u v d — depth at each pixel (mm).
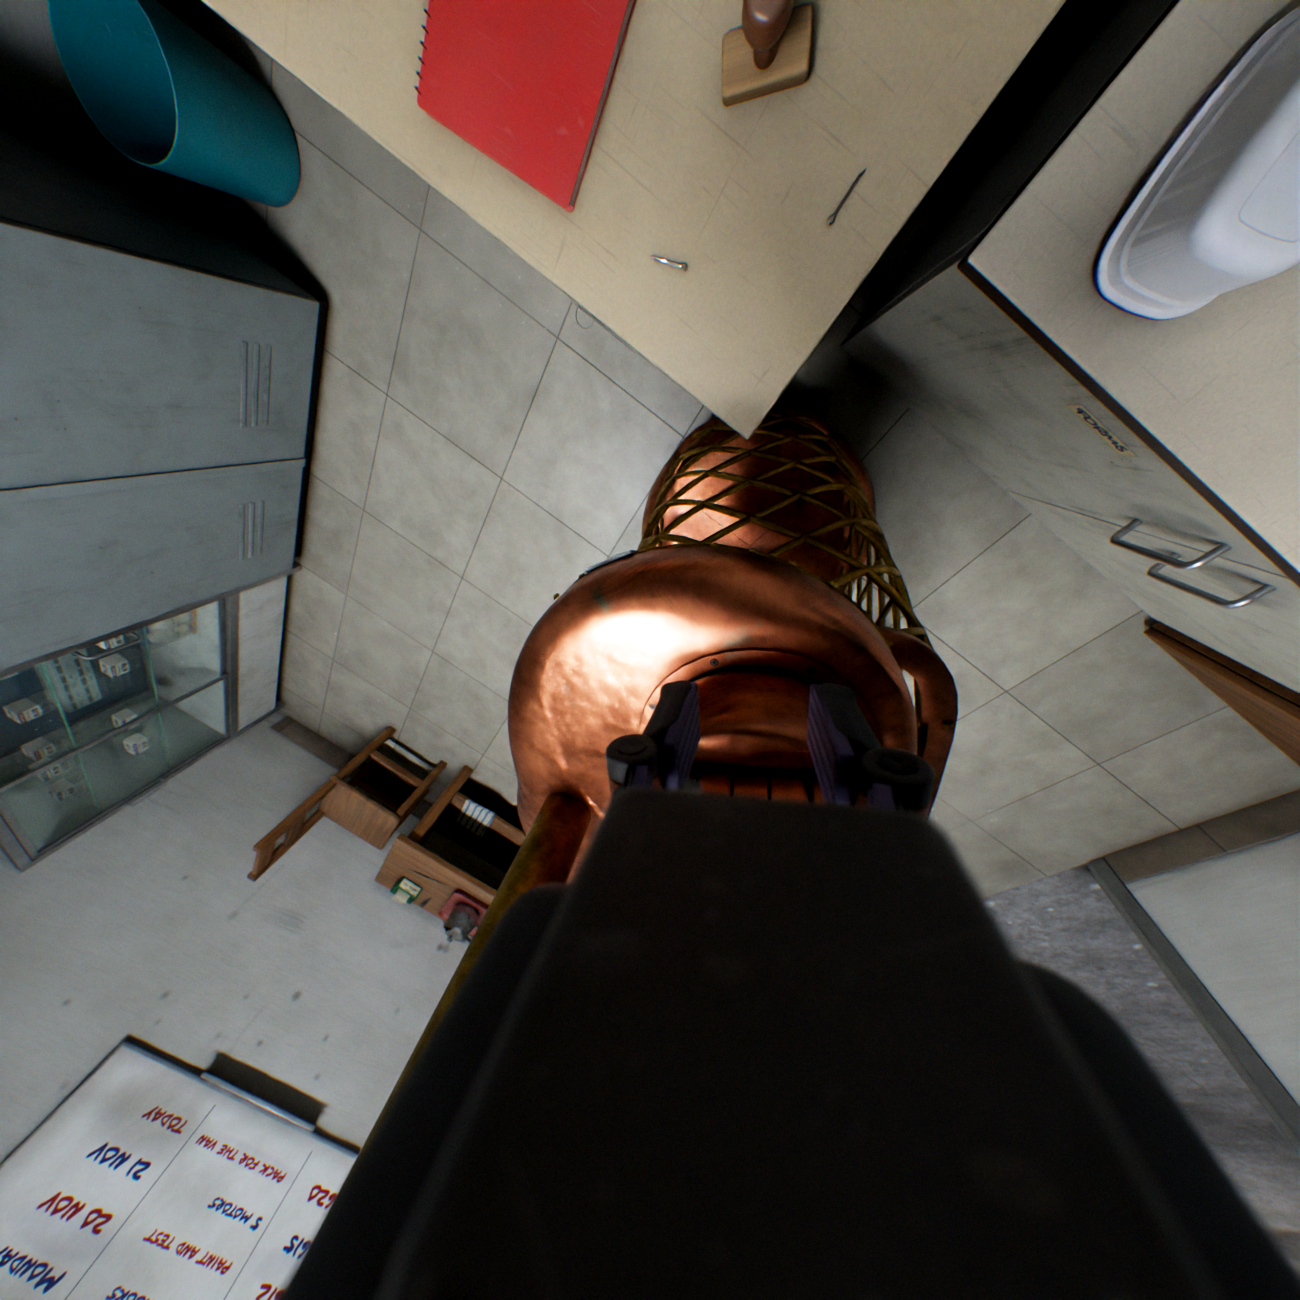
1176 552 585
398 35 339
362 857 1969
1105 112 296
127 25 808
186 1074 1328
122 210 835
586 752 381
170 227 898
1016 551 1045
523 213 377
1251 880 1152
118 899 1497
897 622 555
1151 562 686
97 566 999
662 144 335
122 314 782
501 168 365
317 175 998
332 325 1162
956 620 1162
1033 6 266
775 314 371
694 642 295
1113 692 1159
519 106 335
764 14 250
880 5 279
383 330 1137
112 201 837
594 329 1022
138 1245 1118
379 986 1711
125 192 893
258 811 1874
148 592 1144
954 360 556
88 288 727
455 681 1764
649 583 293
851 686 281
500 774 2015
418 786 1922
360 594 1643
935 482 1013
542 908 55
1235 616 634
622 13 299
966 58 281
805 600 276
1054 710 1223
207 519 1164
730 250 357
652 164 342
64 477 850
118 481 928
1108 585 1035
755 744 239
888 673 277
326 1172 1347
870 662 274
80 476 871
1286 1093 940
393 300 1094
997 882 1609
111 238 746
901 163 311
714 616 284
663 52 311
